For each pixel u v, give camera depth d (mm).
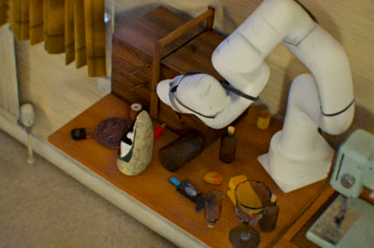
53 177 2912
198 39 1995
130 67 2002
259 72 1565
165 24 2034
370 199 1892
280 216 1834
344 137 1997
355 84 1888
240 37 1545
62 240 2695
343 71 1571
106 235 2727
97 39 2144
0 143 3023
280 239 1780
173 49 1956
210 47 1974
